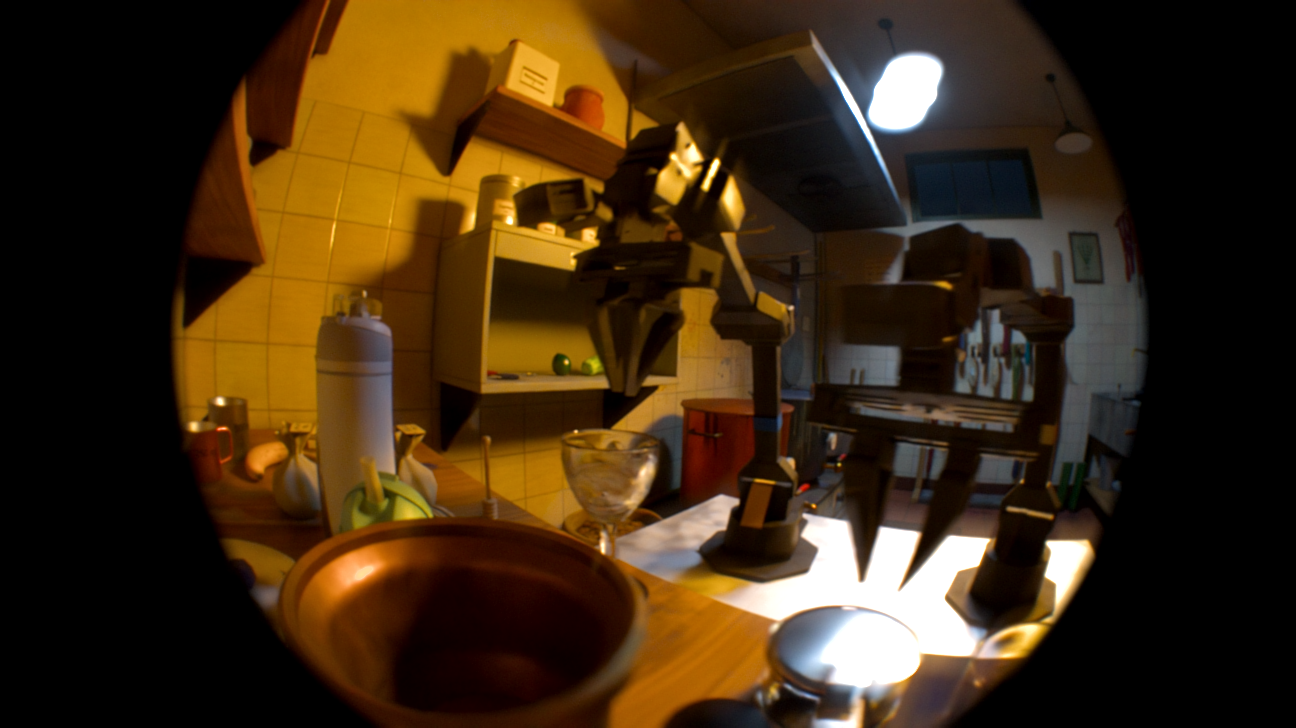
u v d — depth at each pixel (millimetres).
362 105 764
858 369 3182
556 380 984
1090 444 1761
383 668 120
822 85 1265
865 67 2192
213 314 513
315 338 734
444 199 991
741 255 2185
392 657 131
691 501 1422
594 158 1256
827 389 249
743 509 683
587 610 156
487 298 801
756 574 583
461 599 173
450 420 949
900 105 1820
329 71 664
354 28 680
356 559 139
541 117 983
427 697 133
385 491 226
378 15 724
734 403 1494
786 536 622
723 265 459
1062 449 1982
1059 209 2054
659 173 307
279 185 626
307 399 713
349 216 787
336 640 92
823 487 1842
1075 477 1691
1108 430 1415
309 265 715
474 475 1067
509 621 177
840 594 508
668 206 346
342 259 783
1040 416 147
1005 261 232
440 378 936
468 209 1051
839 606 224
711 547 689
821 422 246
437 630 161
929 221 2863
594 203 295
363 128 781
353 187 786
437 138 953
